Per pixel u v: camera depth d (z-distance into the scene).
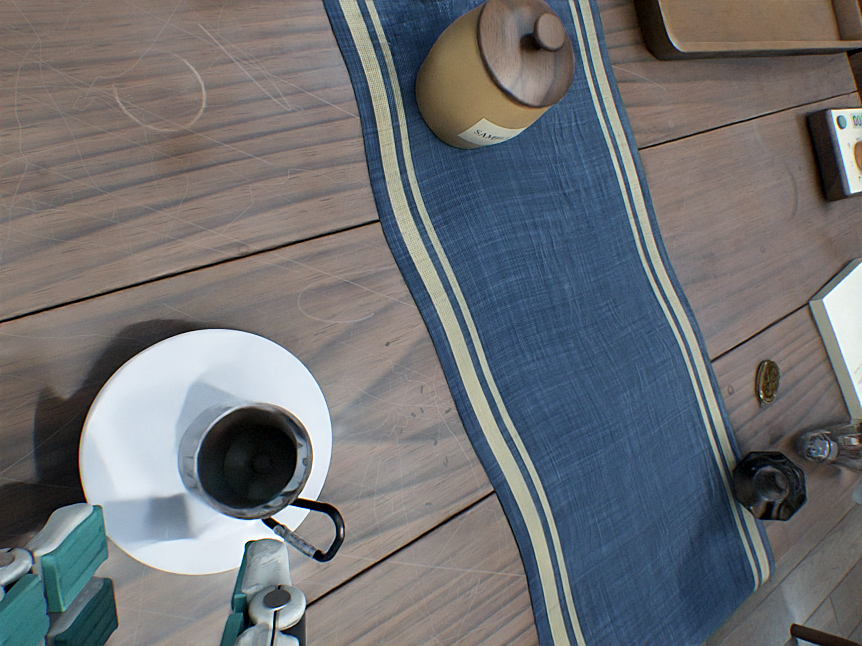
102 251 0.296
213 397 0.246
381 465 0.355
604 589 0.427
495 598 0.383
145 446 0.237
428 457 0.371
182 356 0.257
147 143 0.312
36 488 0.272
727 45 0.536
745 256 0.556
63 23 0.299
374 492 0.351
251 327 0.327
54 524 0.181
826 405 0.594
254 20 0.349
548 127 0.452
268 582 0.181
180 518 0.240
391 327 0.369
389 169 0.380
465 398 0.388
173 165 0.318
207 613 0.301
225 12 0.341
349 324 0.356
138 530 0.241
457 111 0.363
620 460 0.449
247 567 0.187
